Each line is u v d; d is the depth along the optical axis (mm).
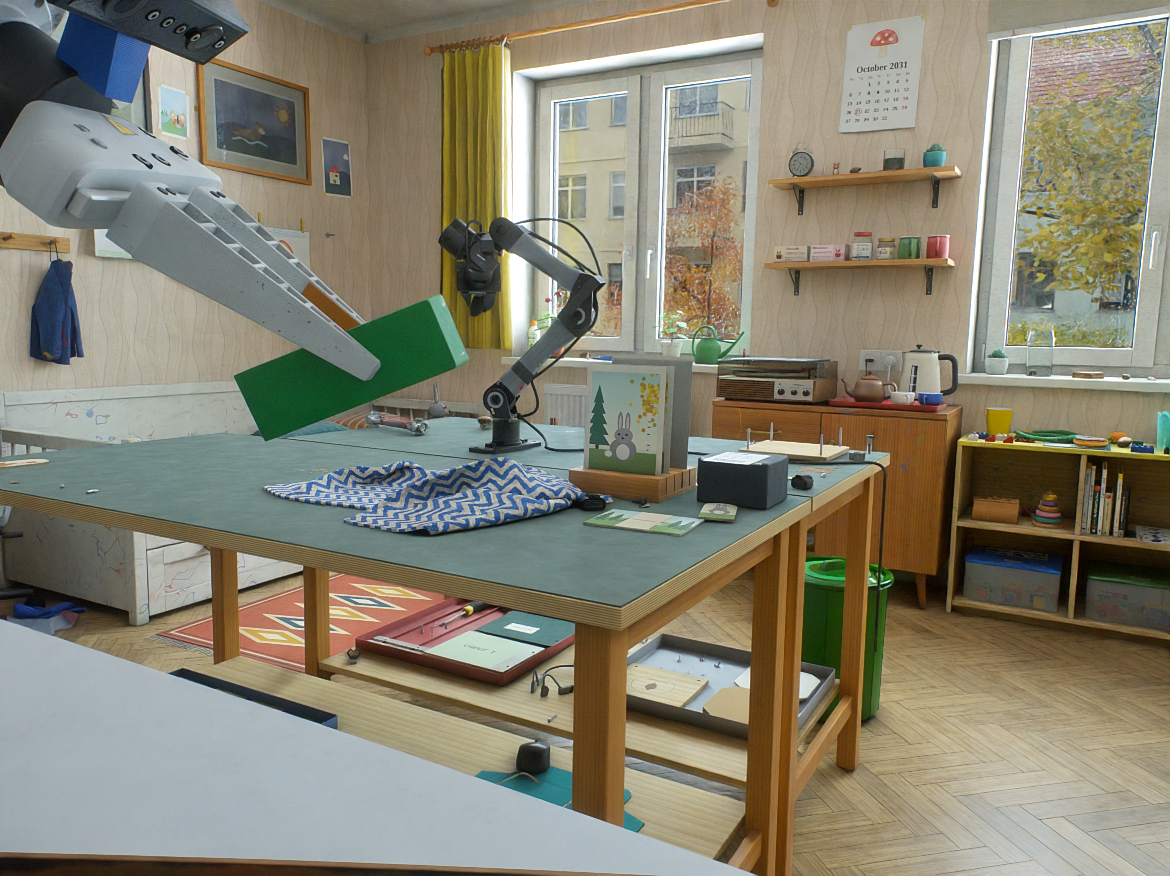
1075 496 3388
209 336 4179
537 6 4340
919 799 2004
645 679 2093
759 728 1520
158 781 538
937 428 3216
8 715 626
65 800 517
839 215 3733
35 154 316
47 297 3486
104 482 1538
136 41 366
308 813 505
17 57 346
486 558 1080
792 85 3777
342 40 4754
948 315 3562
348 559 1091
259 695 1963
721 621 3172
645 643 2375
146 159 366
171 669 2668
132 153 360
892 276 3652
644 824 1517
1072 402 3380
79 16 351
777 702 1517
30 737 593
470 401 4796
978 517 3295
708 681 2100
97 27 352
